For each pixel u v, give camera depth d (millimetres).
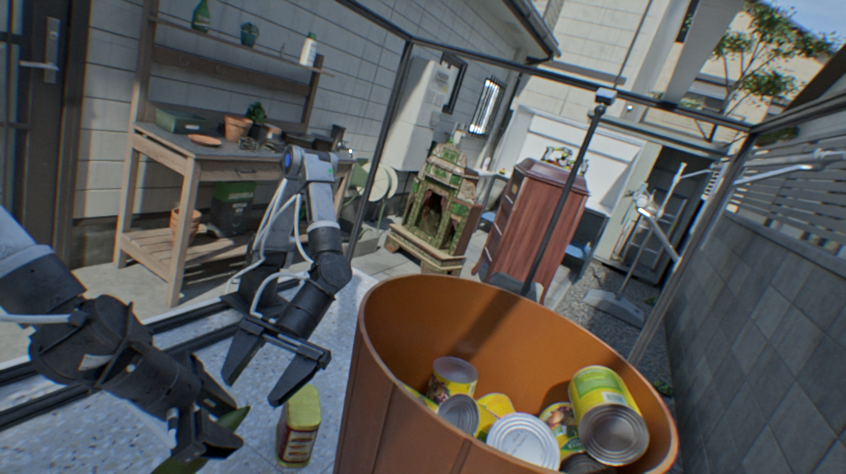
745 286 2569
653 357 3494
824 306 1633
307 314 660
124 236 2290
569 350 694
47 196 2016
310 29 2929
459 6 4469
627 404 500
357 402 481
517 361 742
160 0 2081
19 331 1745
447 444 384
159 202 2493
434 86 4183
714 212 985
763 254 2519
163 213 2545
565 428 568
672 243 5687
